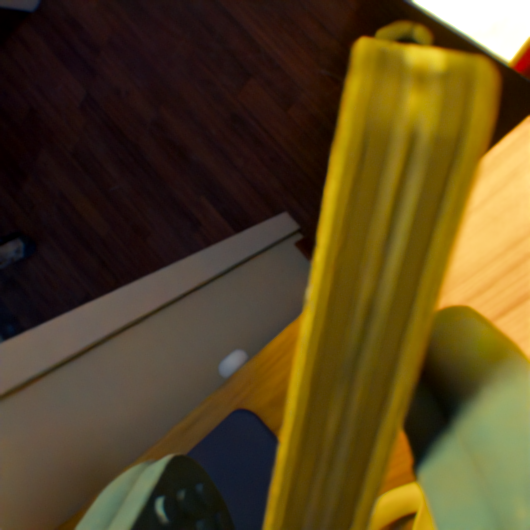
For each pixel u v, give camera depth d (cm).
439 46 103.4
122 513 5.2
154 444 38.4
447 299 25.2
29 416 59.7
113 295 77.0
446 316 5.2
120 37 138.1
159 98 137.6
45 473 56.9
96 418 64.7
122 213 154.7
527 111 99.4
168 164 142.0
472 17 22.0
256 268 107.5
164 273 87.0
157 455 38.3
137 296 79.9
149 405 70.6
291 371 30.6
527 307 23.6
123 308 76.6
